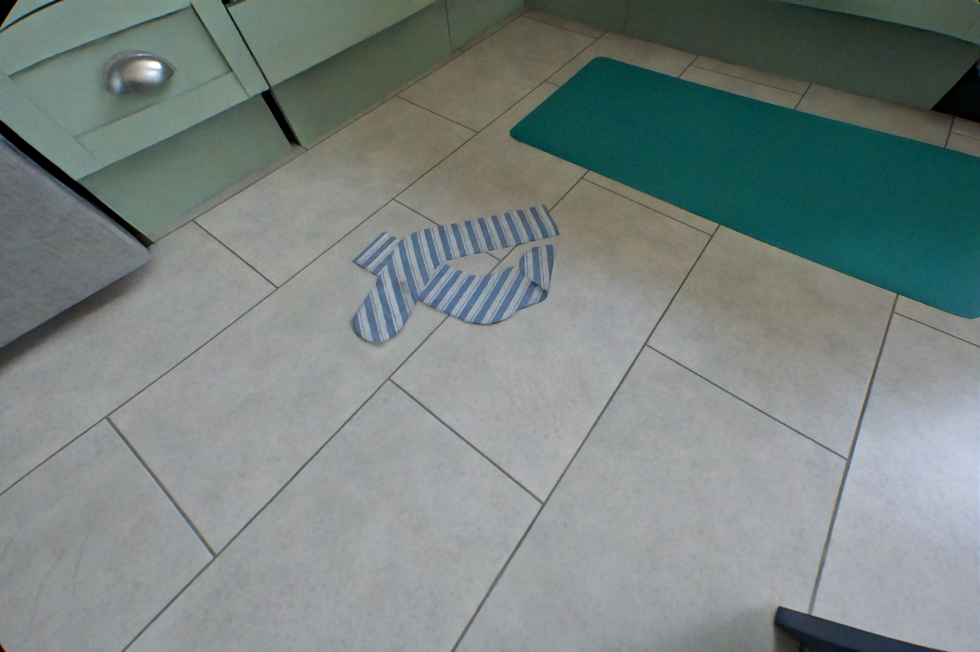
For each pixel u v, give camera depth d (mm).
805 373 552
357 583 433
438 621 413
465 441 513
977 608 411
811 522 454
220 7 610
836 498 467
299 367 578
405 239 705
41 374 584
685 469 487
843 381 544
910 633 402
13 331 560
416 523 463
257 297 650
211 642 412
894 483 475
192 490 491
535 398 543
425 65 1027
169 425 536
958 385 538
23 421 547
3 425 544
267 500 481
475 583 430
